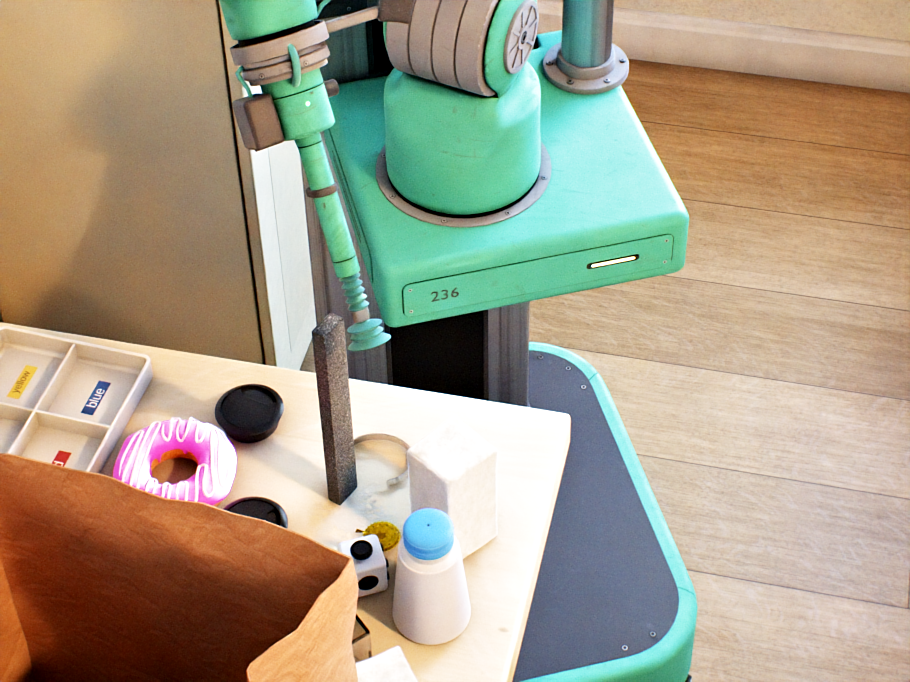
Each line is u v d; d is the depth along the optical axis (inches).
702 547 99.74
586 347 110.97
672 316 112.64
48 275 100.26
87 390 63.46
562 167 70.42
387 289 67.15
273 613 43.33
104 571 45.11
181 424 60.48
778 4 126.19
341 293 83.10
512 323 87.14
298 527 58.92
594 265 68.67
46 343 64.56
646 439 105.49
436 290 67.59
